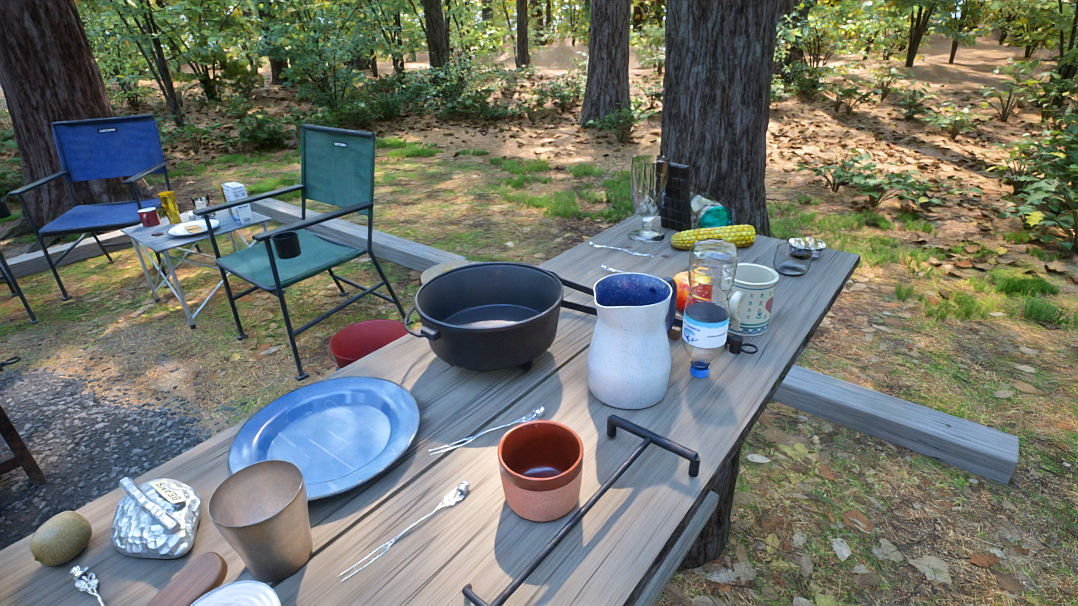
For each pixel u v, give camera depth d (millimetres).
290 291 2928
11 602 491
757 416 709
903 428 1676
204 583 392
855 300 2591
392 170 5405
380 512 576
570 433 579
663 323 686
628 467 584
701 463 623
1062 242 2958
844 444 1720
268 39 6964
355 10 10471
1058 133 4518
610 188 4404
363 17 10304
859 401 1776
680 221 1287
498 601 447
